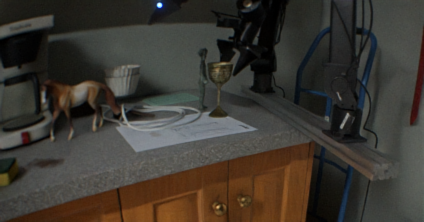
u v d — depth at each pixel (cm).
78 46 85.0
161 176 65.0
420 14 113.9
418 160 134.1
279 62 146.9
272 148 78.0
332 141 67.4
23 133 57.9
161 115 85.6
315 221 191.4
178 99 103.8
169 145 64.9
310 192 188.9
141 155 59.2
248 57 84.1
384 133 143.8
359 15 135.5
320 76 162.7
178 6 58.8
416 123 130.5
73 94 61.9
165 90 115.4
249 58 84.6
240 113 91.6
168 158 60.3
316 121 78.1
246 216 86.3
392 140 141.5
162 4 59.5
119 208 60.5
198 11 110.3
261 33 101.0
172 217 70.7
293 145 88.3
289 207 96.9
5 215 39.6
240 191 81.7
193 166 65.0
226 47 85.0
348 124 64.3
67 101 60.9
